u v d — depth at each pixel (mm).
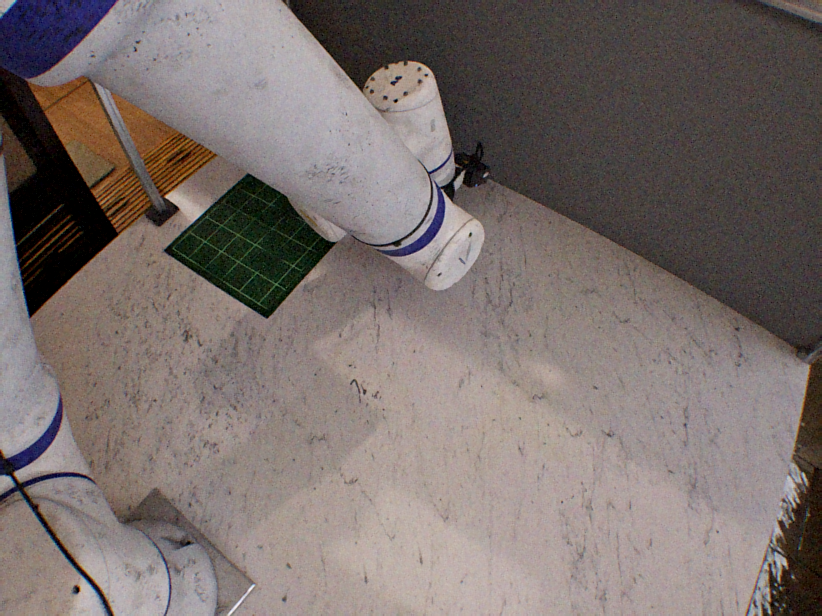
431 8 792
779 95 531
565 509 649
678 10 546
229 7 191
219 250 913
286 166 293
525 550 618
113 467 672
